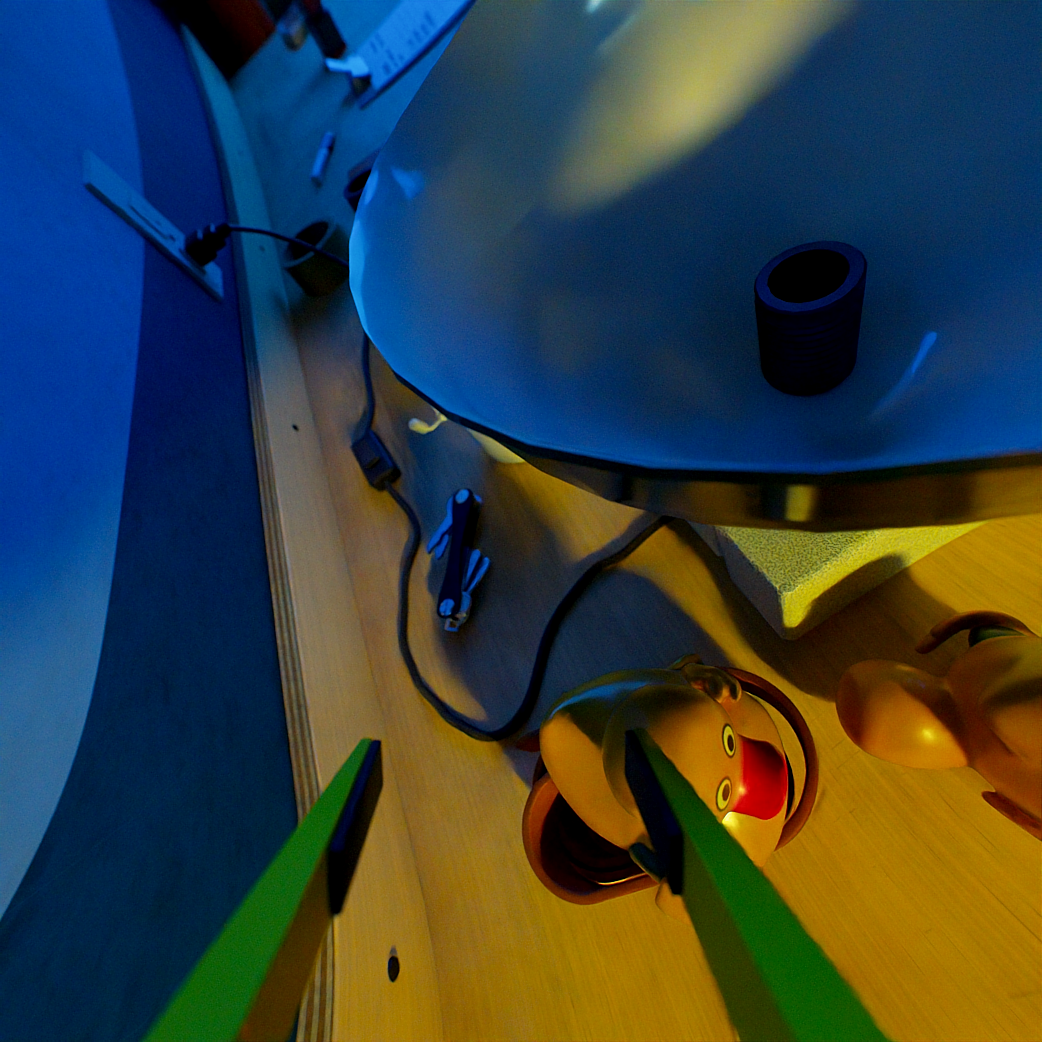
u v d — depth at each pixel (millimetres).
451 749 333
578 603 341
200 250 557
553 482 394
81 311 372
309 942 78
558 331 269
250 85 1293
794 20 260
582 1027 250
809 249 226
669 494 113
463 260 243
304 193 886
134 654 254
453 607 361
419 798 327
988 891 223
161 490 332
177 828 229
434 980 277
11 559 238
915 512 101
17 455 269
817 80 265
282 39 1315
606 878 237
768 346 241
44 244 392
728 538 246
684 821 87
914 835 232
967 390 217
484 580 380
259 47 1395
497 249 258
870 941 227
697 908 82
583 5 253
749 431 259
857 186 266
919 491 90
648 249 292
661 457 232
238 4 1359
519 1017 260
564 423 232
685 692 153
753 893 74
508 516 397
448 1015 273
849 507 100
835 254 221
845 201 269
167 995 210
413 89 886
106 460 308
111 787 219
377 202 207
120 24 929
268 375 524
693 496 110
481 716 334
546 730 191
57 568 249
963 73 247
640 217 290
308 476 474
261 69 1303
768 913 71
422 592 399
